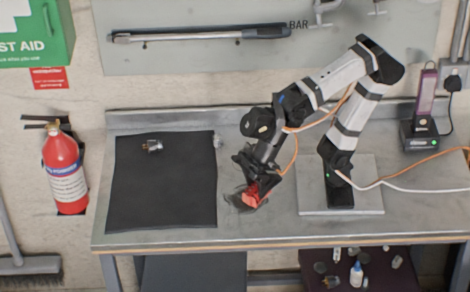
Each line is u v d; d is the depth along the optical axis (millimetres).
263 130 1739
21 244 2619
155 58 2071
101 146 2327
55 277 2631
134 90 2186
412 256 2612
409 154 2121
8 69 2128
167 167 2114
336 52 2071
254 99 2217
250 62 2087
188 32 2018
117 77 2154
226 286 2302
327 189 2000
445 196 1996
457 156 2108
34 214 2521
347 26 2016
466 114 2271
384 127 2209
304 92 1756
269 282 2698
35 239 2604
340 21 2005
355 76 1780
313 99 1746
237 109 2206
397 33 2034
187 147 2172
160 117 2220
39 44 1917
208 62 2084
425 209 1965
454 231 1907
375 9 1939
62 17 1896
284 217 1962
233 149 2162
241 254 2392
